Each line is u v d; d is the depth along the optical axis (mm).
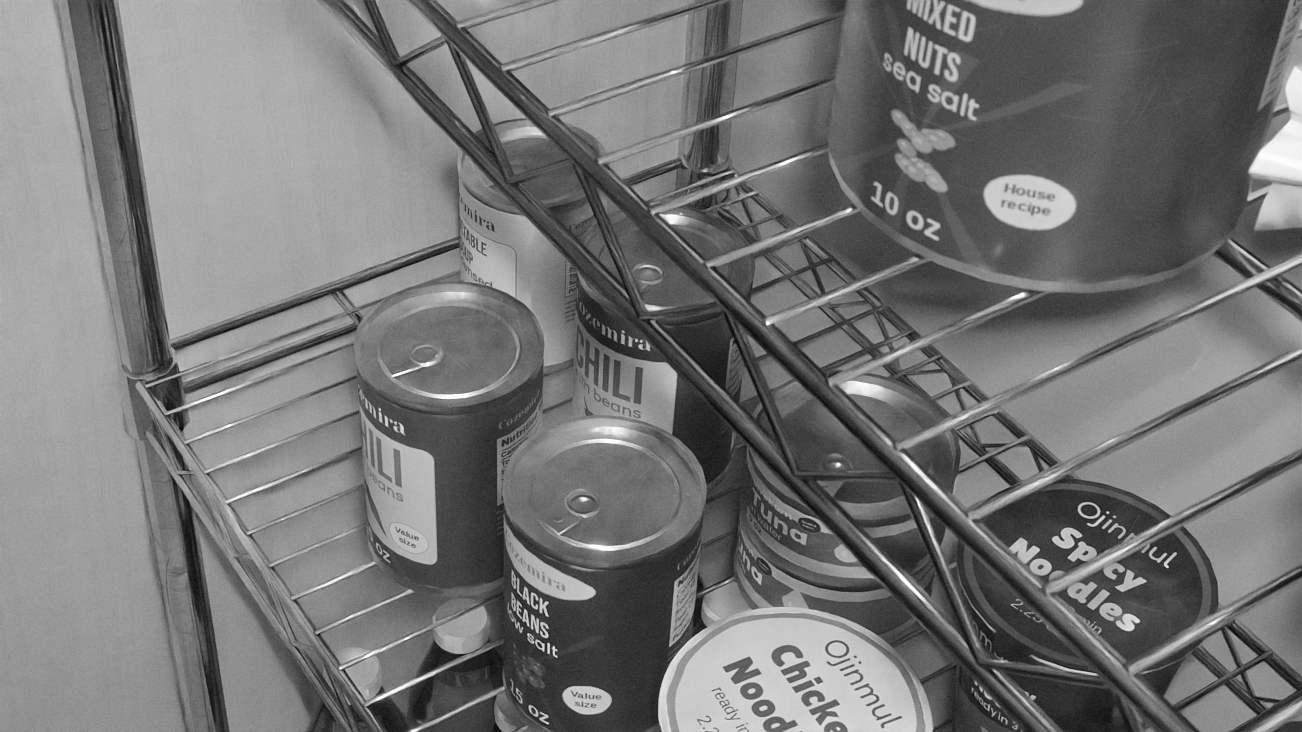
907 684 680
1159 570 726
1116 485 909
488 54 489
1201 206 421
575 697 765
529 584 736
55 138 895
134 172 858
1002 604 710
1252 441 822
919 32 404
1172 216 418
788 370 411
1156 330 423
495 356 794
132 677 1143
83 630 1096
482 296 822
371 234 1042
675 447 759
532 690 776
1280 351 790
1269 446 815
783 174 1058
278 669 1215
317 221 1015
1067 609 363
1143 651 696
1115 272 424
